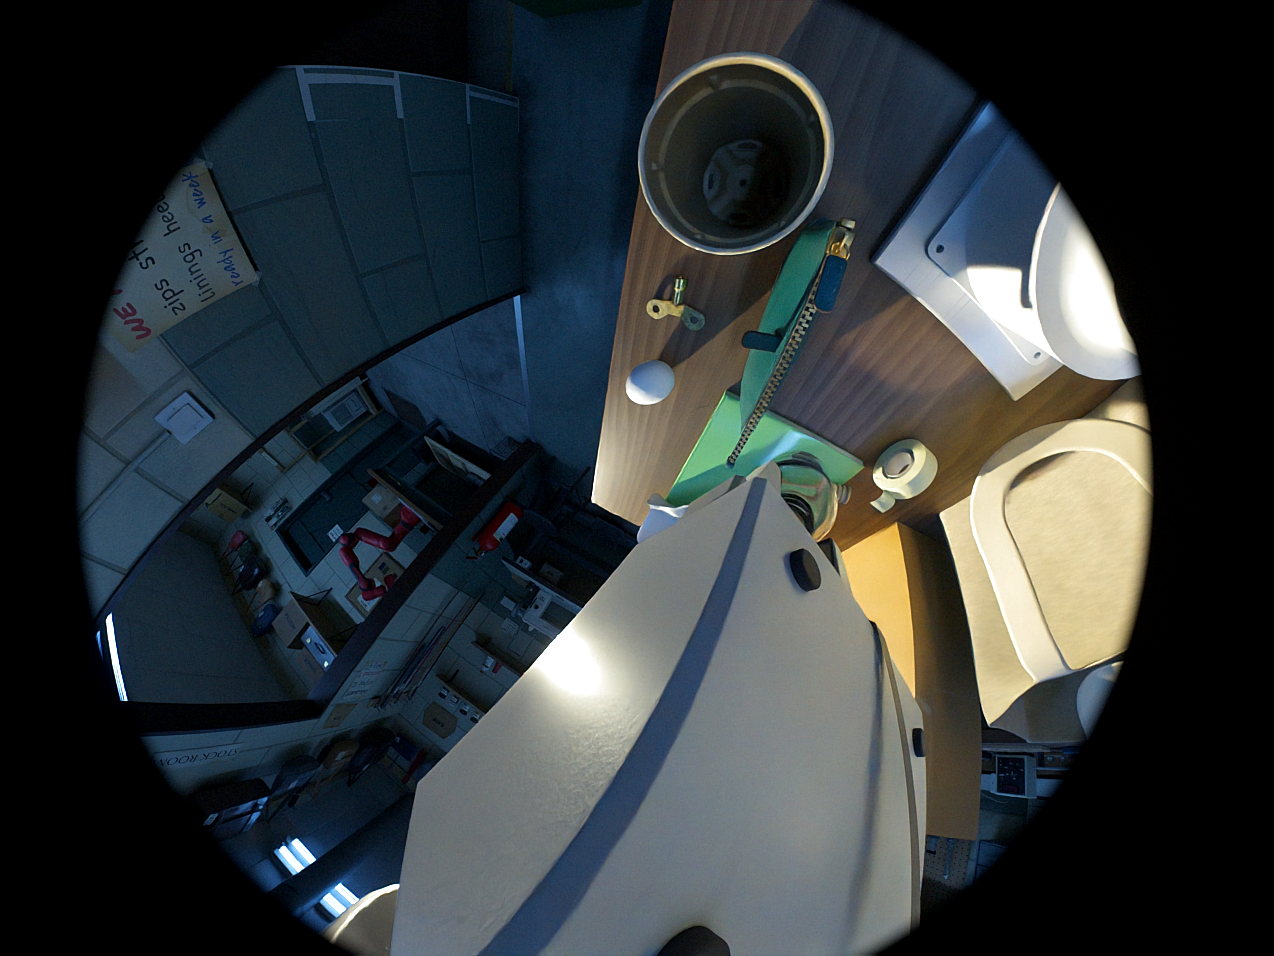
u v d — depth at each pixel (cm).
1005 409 11.8
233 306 26.4
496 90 40.4
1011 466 10.7
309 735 72.5
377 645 109.1
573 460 186.0
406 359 192.9
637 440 36.8
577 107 46.1
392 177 39.0
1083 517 7.1
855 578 27.7
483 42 31.9
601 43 30.5
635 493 46.4
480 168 55.2
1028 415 10.7
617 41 29.5
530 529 254.1
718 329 21.5
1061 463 9.1
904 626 18.0
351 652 97.7
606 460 43.4
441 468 279.2
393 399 271.3
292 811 57.2
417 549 224.1
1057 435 7.7
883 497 19.0
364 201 37.7
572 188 66.4
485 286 86.0
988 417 13.1
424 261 60.9
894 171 7.8
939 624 17.7
